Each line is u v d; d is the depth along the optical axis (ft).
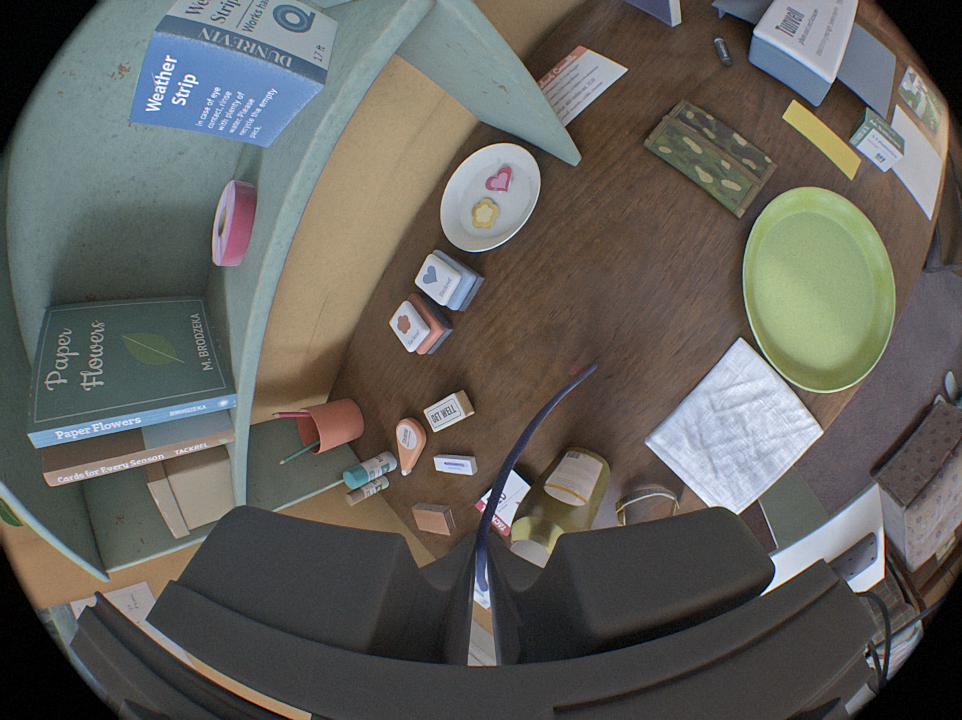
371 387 1.722
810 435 0.693
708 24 0.614
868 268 0.511
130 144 0.322
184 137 0.453
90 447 0.338
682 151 0.809
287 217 0.491
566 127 1.043
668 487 0.998
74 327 0.347
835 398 0.645
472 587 0.293
